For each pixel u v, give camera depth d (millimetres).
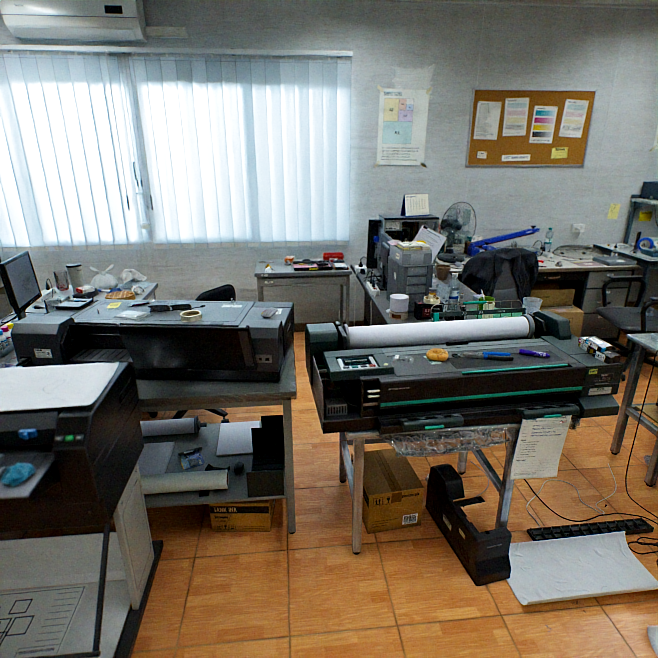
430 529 2207
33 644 1611
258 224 4120
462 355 1945
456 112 4042
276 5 3633
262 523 2175
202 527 2219
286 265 3930
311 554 2071
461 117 4060
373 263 3820
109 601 1764
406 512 2183
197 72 3678
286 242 4219
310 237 4207
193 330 1762
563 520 2260
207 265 4285
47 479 1279
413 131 4058
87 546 1801
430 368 1830
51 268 4153
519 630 1744
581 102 4106
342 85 3817
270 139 3908
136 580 1739
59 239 3998
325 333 1987
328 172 4043
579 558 2045
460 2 3735
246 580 1947
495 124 4098
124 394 1624
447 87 3965
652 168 4393
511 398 1884
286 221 4157
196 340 1800
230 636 1723
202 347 1826
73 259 4145
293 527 2163
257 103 3801
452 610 1820
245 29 3668
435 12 3761
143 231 4155
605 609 1823
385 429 1764
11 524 1421
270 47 3728
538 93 4045
